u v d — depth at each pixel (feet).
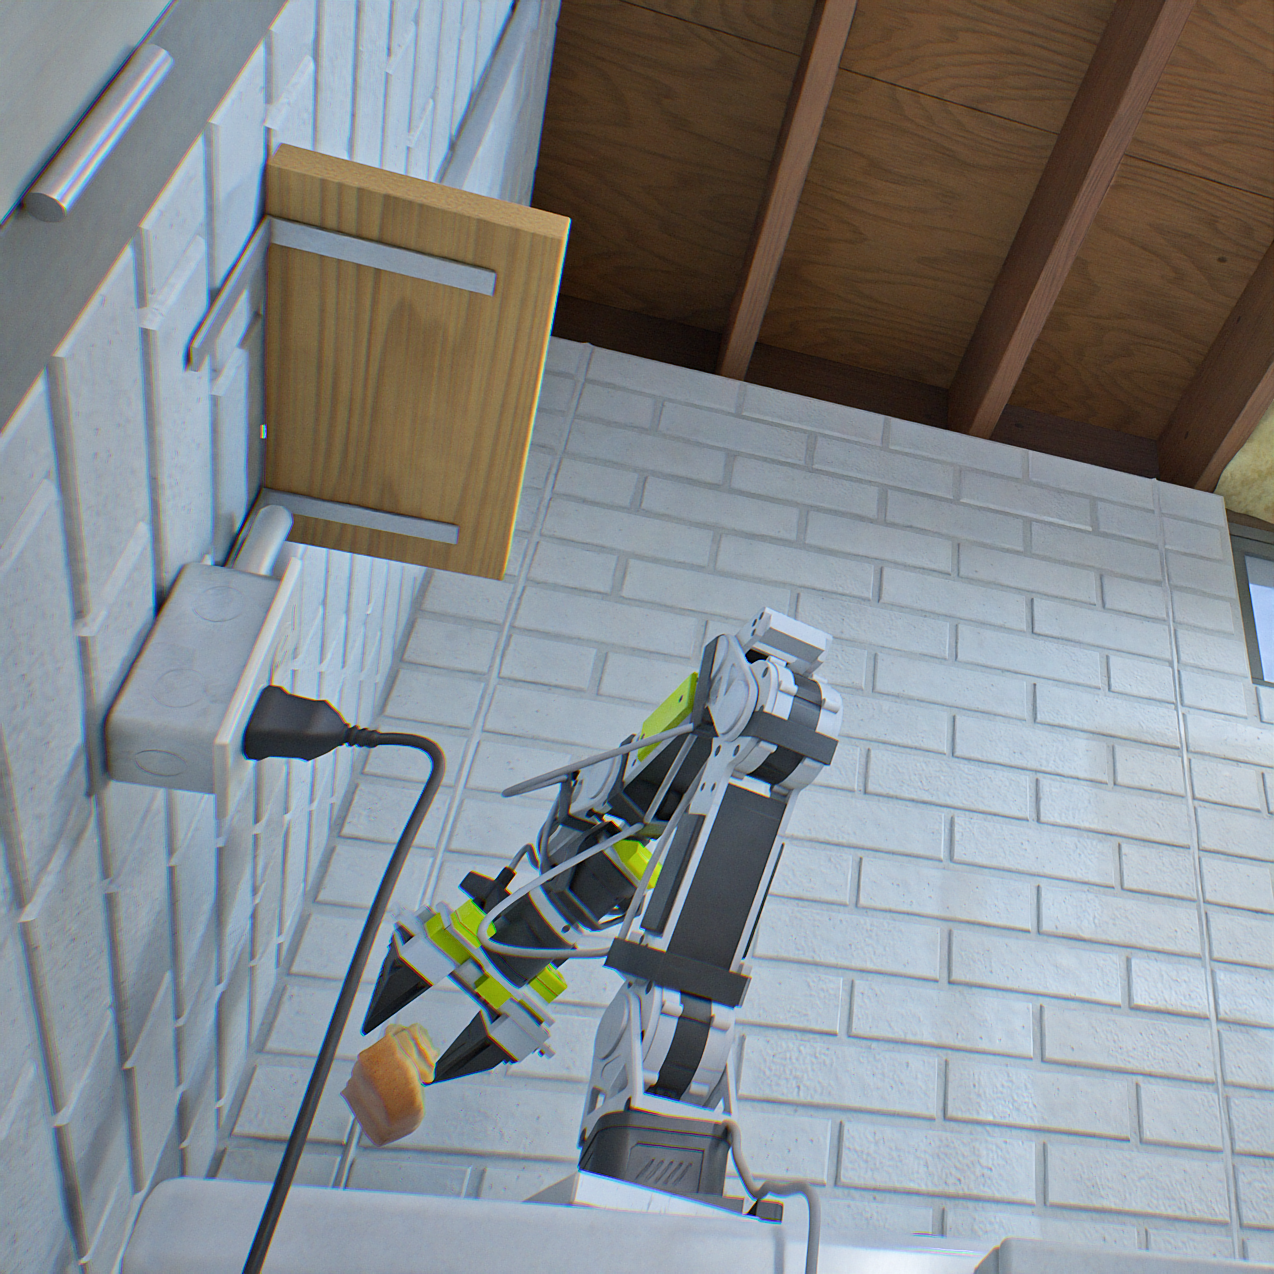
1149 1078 5.797
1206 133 7.681
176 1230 2.467
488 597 6.190
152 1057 3.334
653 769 4.165
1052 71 7.401
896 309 8.439
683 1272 2.672
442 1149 4.796
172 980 3.415
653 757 4.118
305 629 3.835
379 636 5.276
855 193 7.877
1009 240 8.122
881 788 6.221
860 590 6.897
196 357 2.292
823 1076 5.350
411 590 5.861
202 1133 4.262
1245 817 6.794
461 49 4.045
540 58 5.833
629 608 6.391
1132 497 7.986
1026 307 7.469
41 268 1.688
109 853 2.589
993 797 6.386
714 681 3.903
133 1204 3.612
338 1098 4.790
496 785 5.657
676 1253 2.688
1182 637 7.416
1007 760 6.540
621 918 4.286
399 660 5.882
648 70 7.337
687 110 7.499
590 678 6.116
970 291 8.364
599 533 6.602
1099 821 6.495
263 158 2.446
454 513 3.033
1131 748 6.830
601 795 4.201
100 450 2.026
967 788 6.370
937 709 6.613
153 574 2.464
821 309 8.423
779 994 5.491
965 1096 5.482
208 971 3.729
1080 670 7.038
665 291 8.301
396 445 2.894
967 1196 5.255
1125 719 6.932
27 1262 2.723
